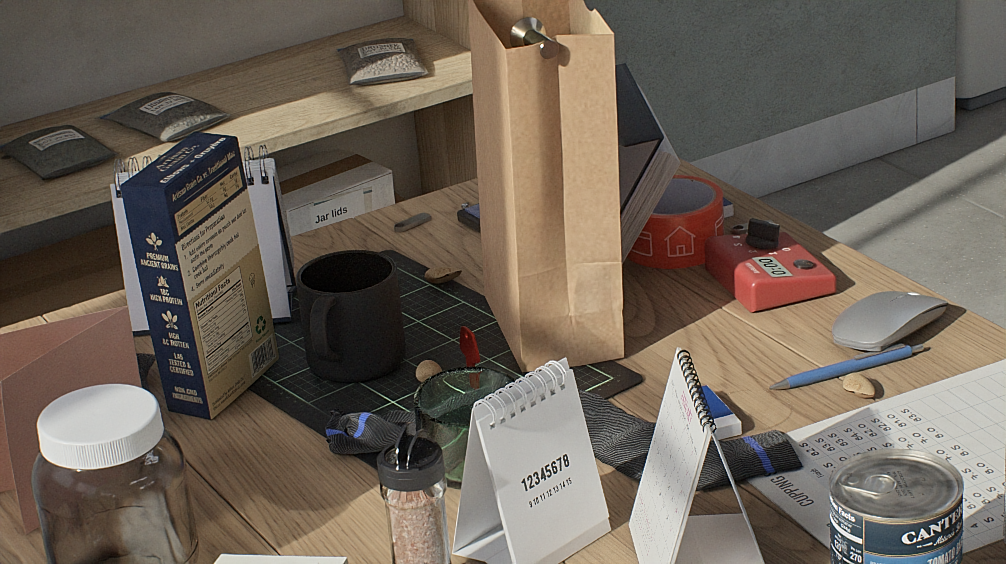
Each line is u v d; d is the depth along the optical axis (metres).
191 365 1.831
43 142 3.301
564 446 1.618
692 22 4.118
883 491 1.475
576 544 1.636
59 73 3.487
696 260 2.035
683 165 2.238
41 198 3.203
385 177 3.570
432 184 3.871
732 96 4.228
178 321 1.813
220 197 1.820
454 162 3.772
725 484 1.697
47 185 3.243
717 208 2.033
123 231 1.972
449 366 1.898
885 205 4.277
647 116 1.978
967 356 1.849
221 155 1.815
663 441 1.598
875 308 1.871
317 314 1.828
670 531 1.544
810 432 1.758
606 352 1.884
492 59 1.818
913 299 1.888
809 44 4.282
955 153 4.467
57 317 2.045
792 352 1.879
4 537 1.717
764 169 4.333
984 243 4.101
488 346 1.925
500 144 1.832
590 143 1.812
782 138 4.329
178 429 1.844
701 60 4.159
